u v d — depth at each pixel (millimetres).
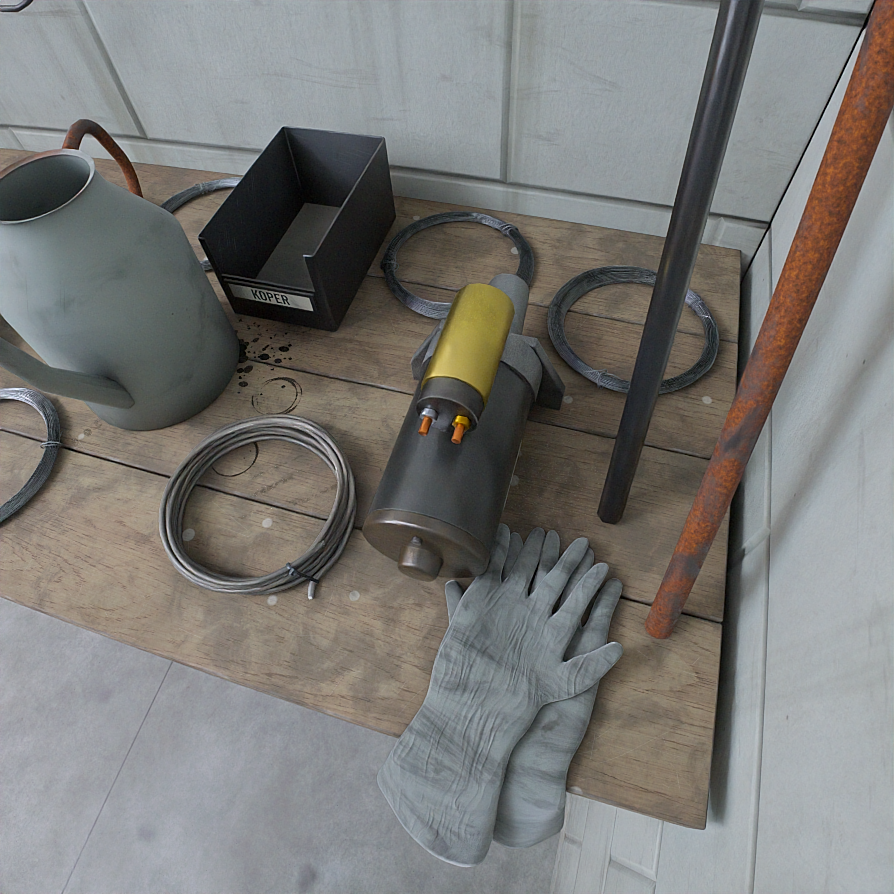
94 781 1391
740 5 322
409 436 528
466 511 486
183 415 668
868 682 323
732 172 704
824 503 432
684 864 527
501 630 512
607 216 809
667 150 705
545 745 471
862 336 428
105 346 551
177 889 1268
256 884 1270
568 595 539
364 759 1398
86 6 753
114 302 529
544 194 810
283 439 652
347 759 1399
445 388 463
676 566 472
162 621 556
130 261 531
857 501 384
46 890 1270
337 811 1341
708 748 478
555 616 522
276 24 708
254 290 703
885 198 432
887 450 361
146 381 605
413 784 490
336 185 829
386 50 700
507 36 650
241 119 843
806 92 604
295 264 802
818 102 608
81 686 1511
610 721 494
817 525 435
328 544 572
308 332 740
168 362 605
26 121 957
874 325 412
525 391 569
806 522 455
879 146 459
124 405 613
